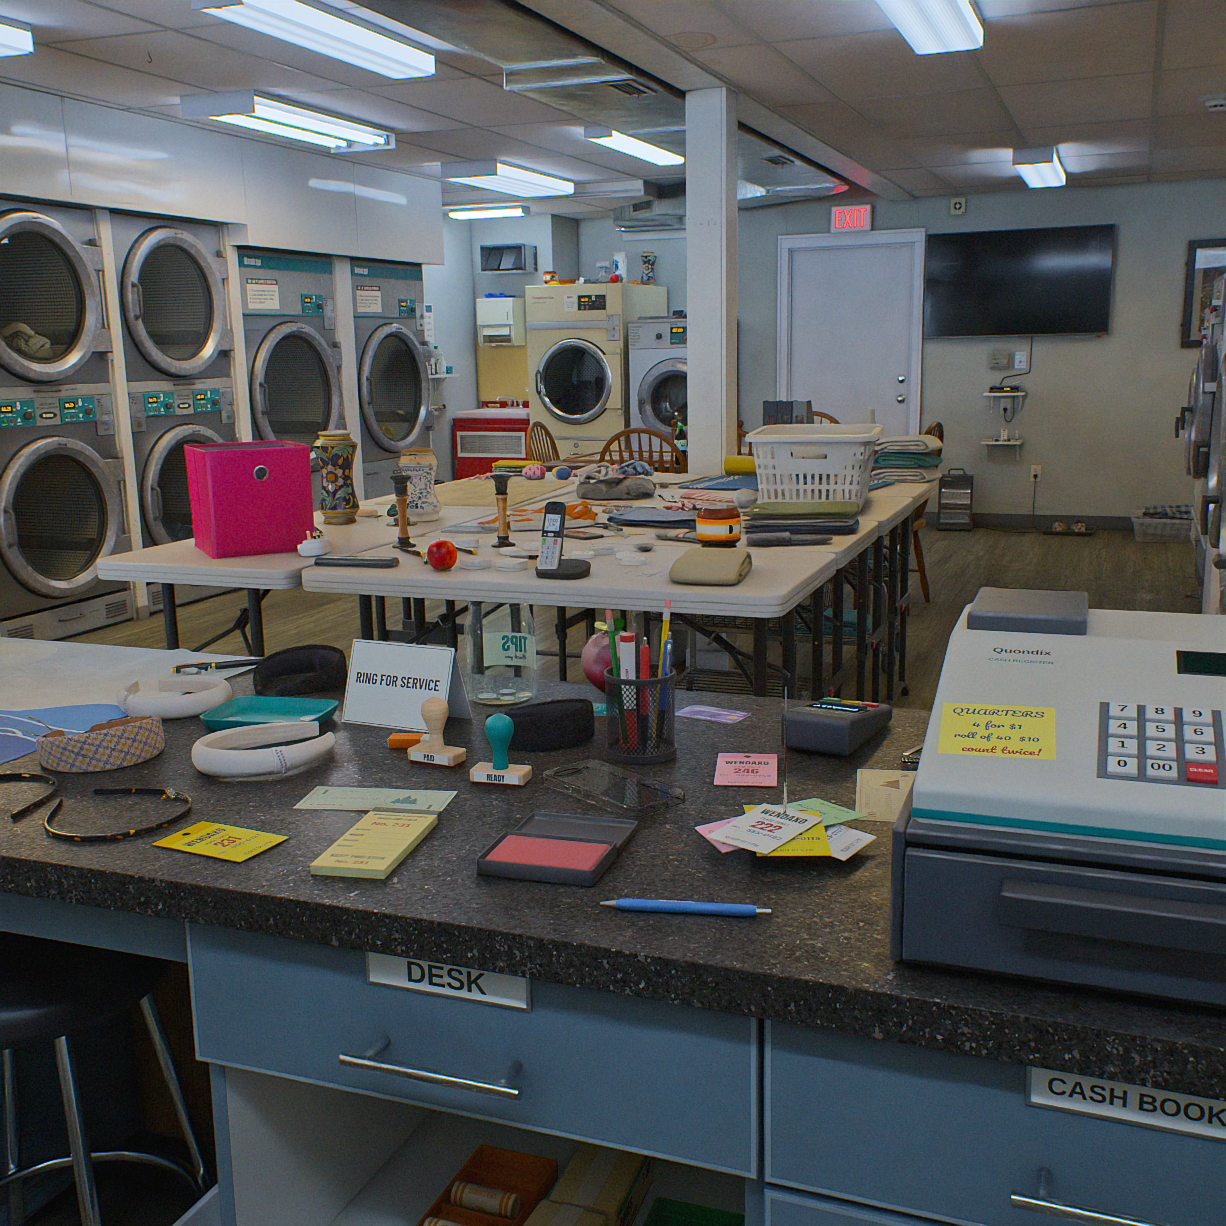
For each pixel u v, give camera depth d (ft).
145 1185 7.358
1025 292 30.174
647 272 35.544
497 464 17.841
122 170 21.227
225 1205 4.250
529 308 33.979
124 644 20.841
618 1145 3.583
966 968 3.164
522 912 3.581
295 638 21.025
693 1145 3.499
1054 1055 2.993
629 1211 4.669
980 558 27.298
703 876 3.797
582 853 3.864
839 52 15.104
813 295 32.313
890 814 4.261
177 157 22.400
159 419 23.015
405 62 16.438
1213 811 2.970
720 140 16.928
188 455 11.652
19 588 20.332
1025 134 21.694
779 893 3.671
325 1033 3.881
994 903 3.063
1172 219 29.114
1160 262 29.359
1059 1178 3.149
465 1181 4.960
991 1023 3.031
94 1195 5.201
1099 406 30.373
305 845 4.097
